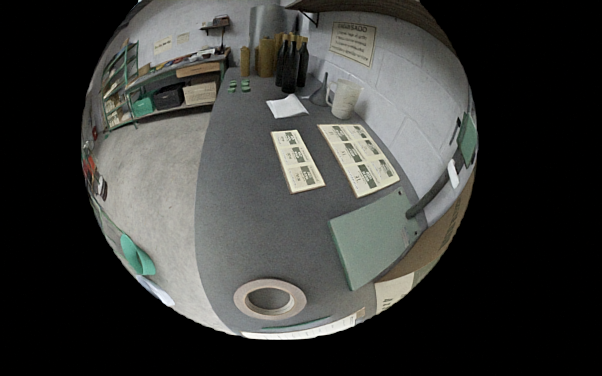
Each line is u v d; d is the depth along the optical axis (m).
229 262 0.190
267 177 0.349
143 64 1.479
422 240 0.131
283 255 0.214
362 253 0.190
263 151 0.413
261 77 0.893
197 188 0.302
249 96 0.668
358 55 0.548
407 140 0.378
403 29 0.218
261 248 0.222
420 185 0.300
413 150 0.349
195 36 1.639
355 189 0.326
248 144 0.429
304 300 0.107
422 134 0.302
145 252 0.440
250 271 0.182
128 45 0.718
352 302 0.090
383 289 0.073
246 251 0.214
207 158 0.374
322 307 0.102
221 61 1.524
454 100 0.105
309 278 0.173
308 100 0.682
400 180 0.351
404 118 0.383
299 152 0.410
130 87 1.134
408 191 0.315
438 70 0.146
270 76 0.902
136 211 0.746
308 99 0.688
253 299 0.127
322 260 0.204
